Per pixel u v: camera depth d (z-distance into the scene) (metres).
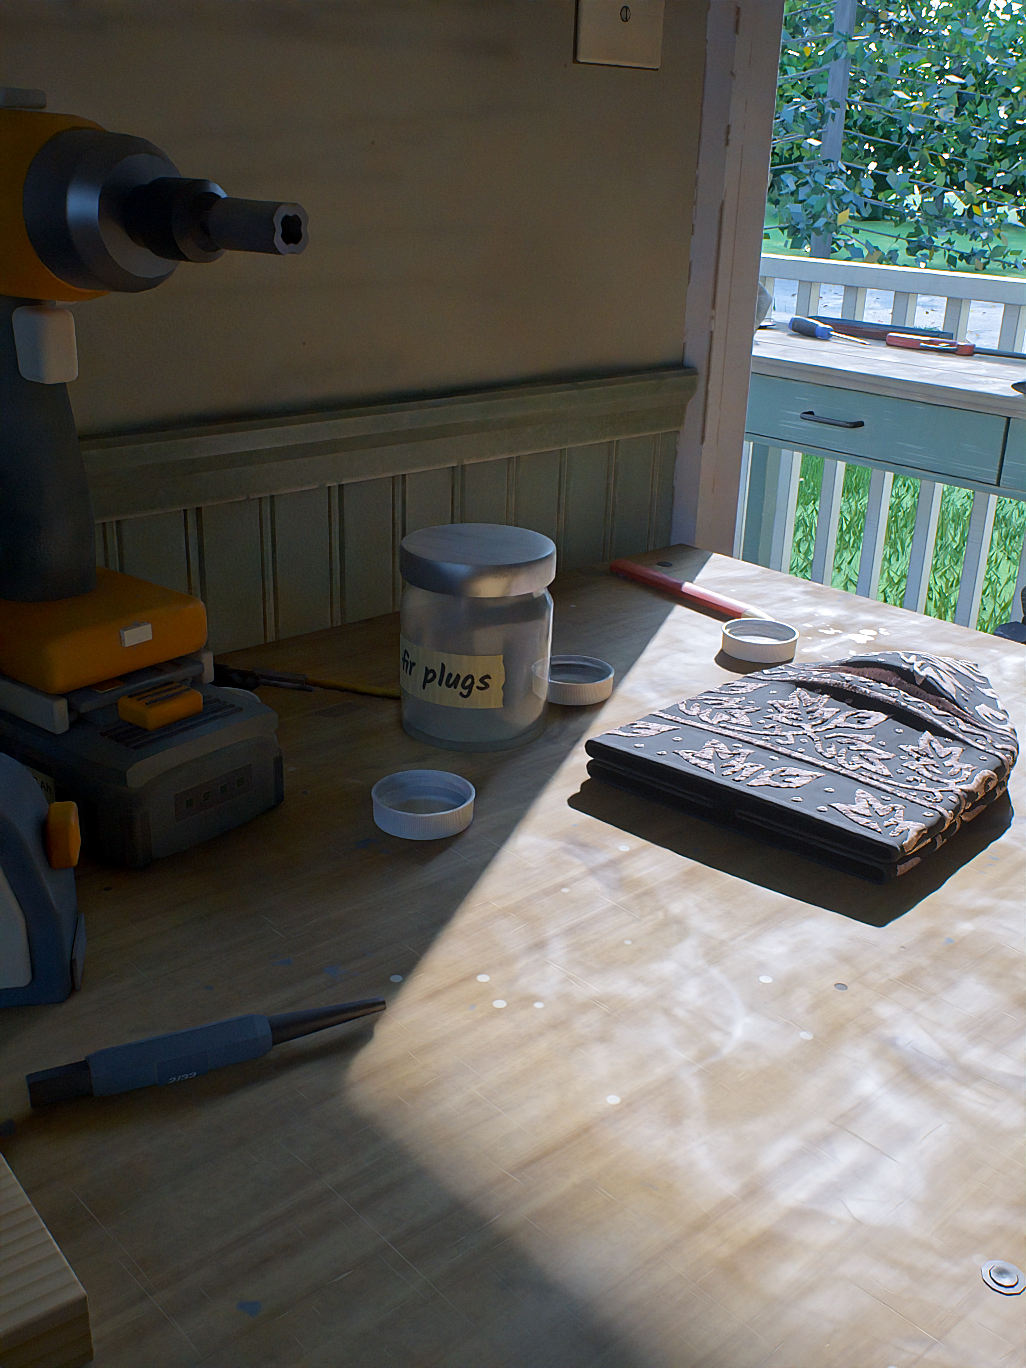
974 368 2.236
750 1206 0.343
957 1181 0.353
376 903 0.473
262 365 0.701
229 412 0.696
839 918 0.474
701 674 0.690
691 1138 0.366
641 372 0.886
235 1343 0.299
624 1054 0.398
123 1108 0.369
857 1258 0.328
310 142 0.682
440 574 0.562
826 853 0.514
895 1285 0.320
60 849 0.405
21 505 0.500
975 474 2.078
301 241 0.403
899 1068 0.397
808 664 0.641
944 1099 0.384
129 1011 0.410
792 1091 0.385
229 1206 0.337
